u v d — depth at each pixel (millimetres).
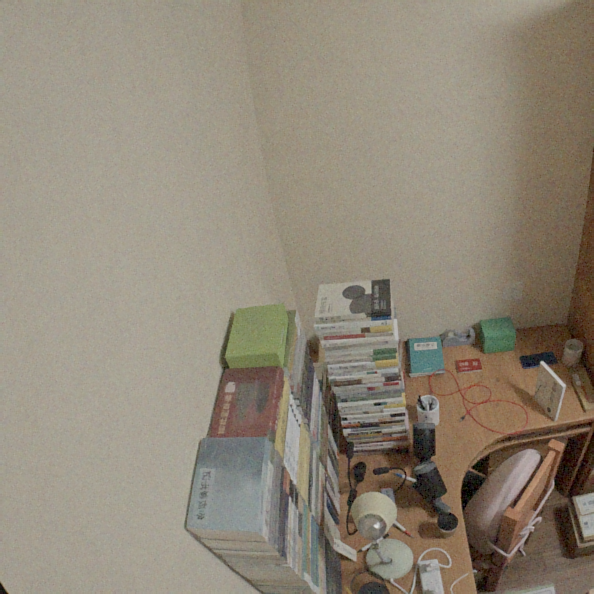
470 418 1801
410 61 1427
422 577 1261
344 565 1318
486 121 1588
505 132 1621
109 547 444
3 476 283
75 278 494
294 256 1828
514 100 1548
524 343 2118
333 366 1371
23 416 346
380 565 1286
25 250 382
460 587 1256
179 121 852
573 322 2128
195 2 856
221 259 1113
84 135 503
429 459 1594
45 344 413
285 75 1395
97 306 547
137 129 670
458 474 1602
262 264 1500
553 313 2179
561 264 2010
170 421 735
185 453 770
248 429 896
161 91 752
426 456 1510
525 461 1480
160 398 713
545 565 1957
